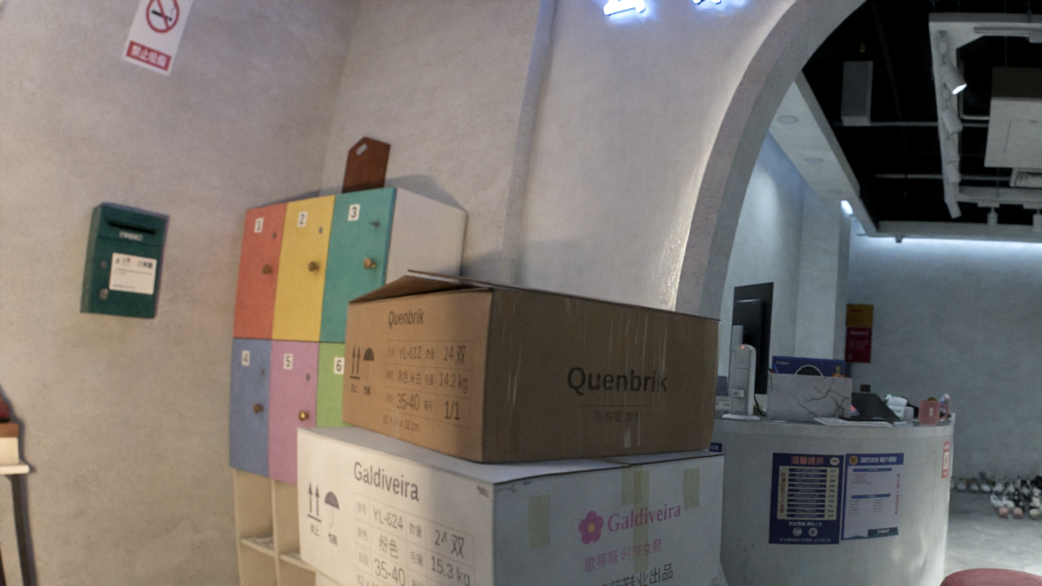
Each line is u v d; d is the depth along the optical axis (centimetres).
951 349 735.6
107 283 126.5
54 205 107.2
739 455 221.9
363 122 216.8
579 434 125.6
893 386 746.3
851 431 228.5
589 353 127.1
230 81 168.6
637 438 139.2
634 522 126.4
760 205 479.6
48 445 110.4
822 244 604.0
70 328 118.9
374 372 135.6
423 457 108.3
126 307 134.5
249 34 171.5
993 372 726.6
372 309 138.5
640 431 139.9
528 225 209.1
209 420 176.8
